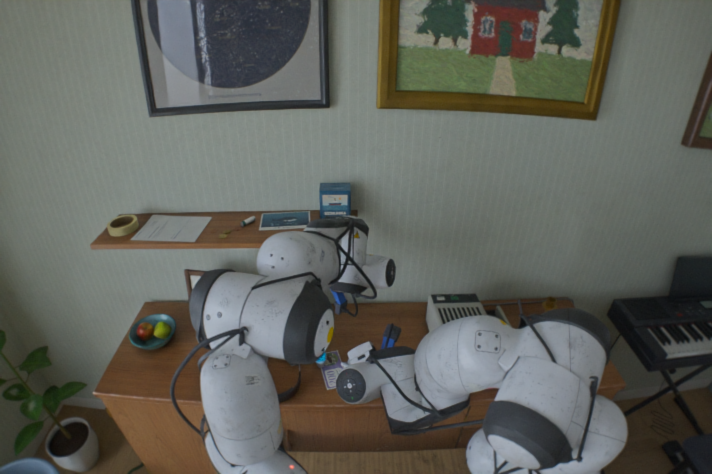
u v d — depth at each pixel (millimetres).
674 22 904
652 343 1160
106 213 1220
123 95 1020
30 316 1474
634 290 1426
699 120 1015
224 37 939
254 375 495
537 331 463
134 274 1353
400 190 1195
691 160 1128
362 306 1378
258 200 1207
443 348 516
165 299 1414
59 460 1379
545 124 1081
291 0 896
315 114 1070
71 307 1442
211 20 914
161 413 1069
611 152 1122
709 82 958
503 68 981
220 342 524
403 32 937
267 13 911
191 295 547
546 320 474
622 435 412
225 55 963
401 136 1106
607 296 1438
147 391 1040
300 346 494
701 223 1261
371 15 933
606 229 1273
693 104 1027
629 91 1017
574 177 1170
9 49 922
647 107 1040
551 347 434
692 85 996
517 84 1003
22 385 1352
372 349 829
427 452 1016
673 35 923
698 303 1312
